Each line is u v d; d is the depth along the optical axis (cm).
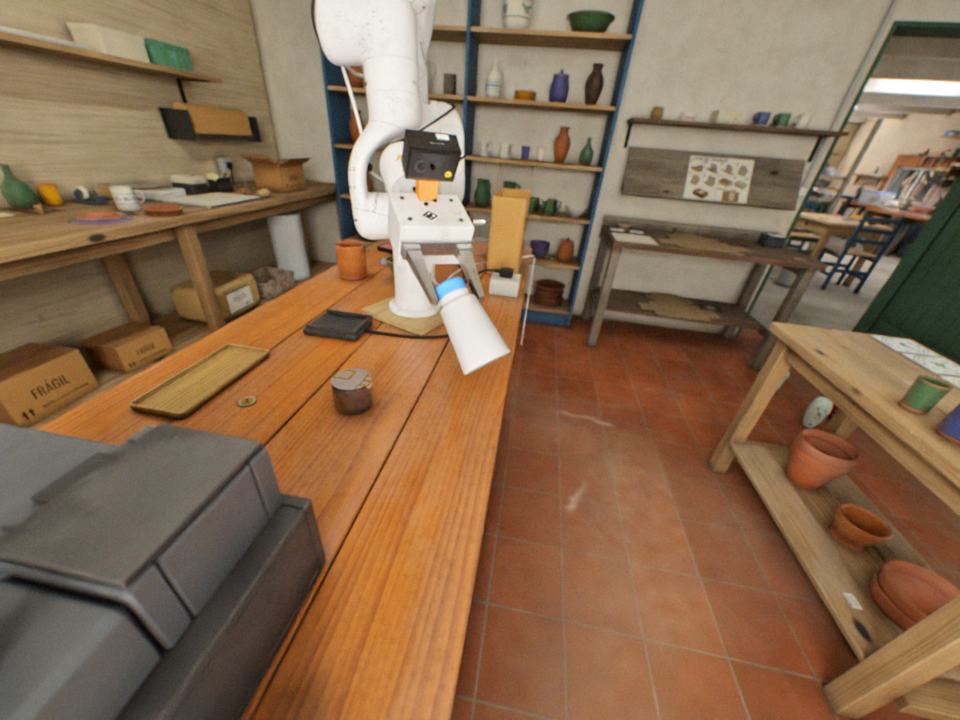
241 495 26.2
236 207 199.7
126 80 194.6
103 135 188.2
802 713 103.4
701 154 259.8
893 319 284.8
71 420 51.9
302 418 55.7
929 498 176.1
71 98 173.9
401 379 66.5
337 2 51.0
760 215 274.3
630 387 239.9
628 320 332.0
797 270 244.2
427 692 29.4
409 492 45.6
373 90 55.4
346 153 288.6
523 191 129.7
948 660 83.8
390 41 52.6
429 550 39.4
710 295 309.1
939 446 87.3
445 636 32.7
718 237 281.2
